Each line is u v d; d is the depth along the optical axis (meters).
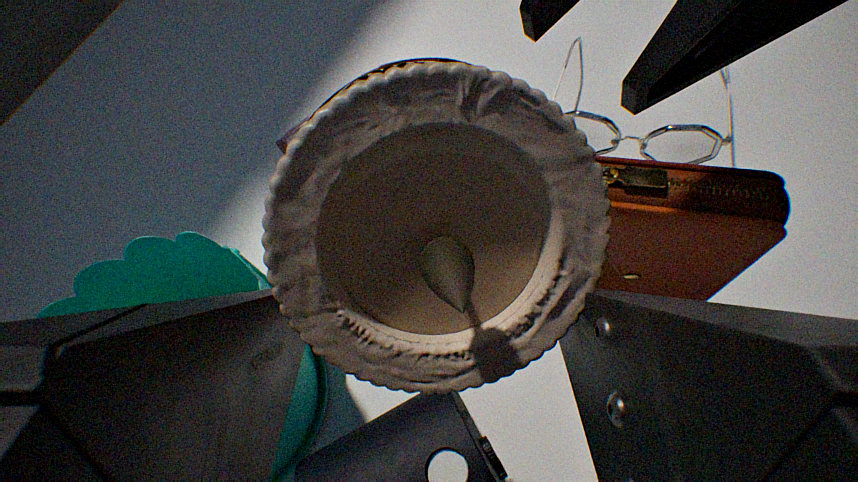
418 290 0.112
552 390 0.375
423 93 0.090
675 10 0.111
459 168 0.102
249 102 0.551
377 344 0.110
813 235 0.386
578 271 0.107
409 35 0.548
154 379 0.060
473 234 0.108
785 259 0.382
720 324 0.059
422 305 0.113
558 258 0.106
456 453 0.278
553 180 0.099
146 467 0.058
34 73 0.730
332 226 0.103
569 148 0.096
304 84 0.547
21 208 0.550
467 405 0.382
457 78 0.089
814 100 0.430
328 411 0.399
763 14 0.122
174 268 0.384
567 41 0.505
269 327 0.102
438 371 0.113
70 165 0.563
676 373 0.068
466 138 0.098
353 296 0.110
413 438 0.286
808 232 0.387
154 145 0.551
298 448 0.379
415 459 0.278
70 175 0.556
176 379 0.065
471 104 0.092
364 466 0.285
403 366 0.112
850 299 0.363
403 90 0.089
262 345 0.098
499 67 0.507
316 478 0.291
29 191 0.558
